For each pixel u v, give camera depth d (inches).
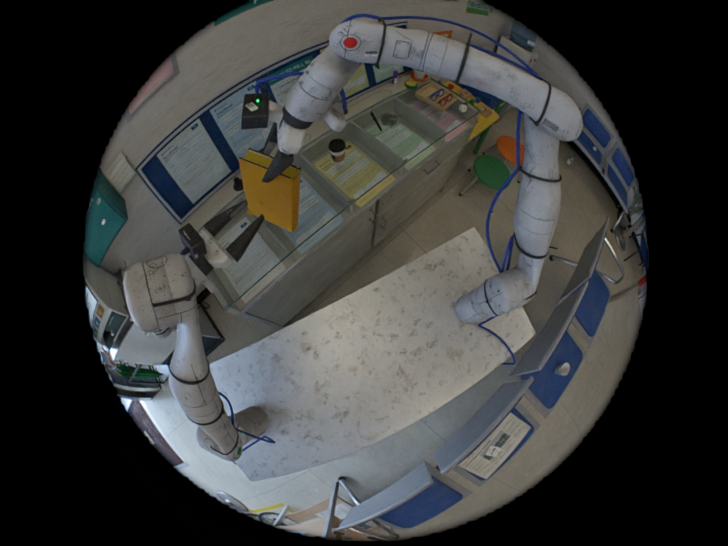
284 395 29.79
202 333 55.47
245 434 20.18
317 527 28.16
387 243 74.13
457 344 32.25
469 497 49.81
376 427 28.85
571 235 77.15
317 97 14.52
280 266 40.57
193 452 51.66
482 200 79.44
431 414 60.24
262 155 21.94
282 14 23.99
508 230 76.54
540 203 15.52
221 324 65.94
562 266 73.38
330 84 13.68
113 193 23.35
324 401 29.78
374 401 29.94
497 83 10.84
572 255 74.75
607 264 74.23
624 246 76.00
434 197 79.06
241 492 48.37
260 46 27.69
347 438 28.29
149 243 38.99
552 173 14.86
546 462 50.83
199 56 21.15
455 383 30.67
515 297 21.18
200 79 25.12
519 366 45.58
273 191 23.75
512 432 42.56
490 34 58.80
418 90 47.01
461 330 32.81
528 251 18.88
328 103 15.53
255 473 25.53
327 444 27.92
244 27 22.05
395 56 11.29
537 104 10.66
